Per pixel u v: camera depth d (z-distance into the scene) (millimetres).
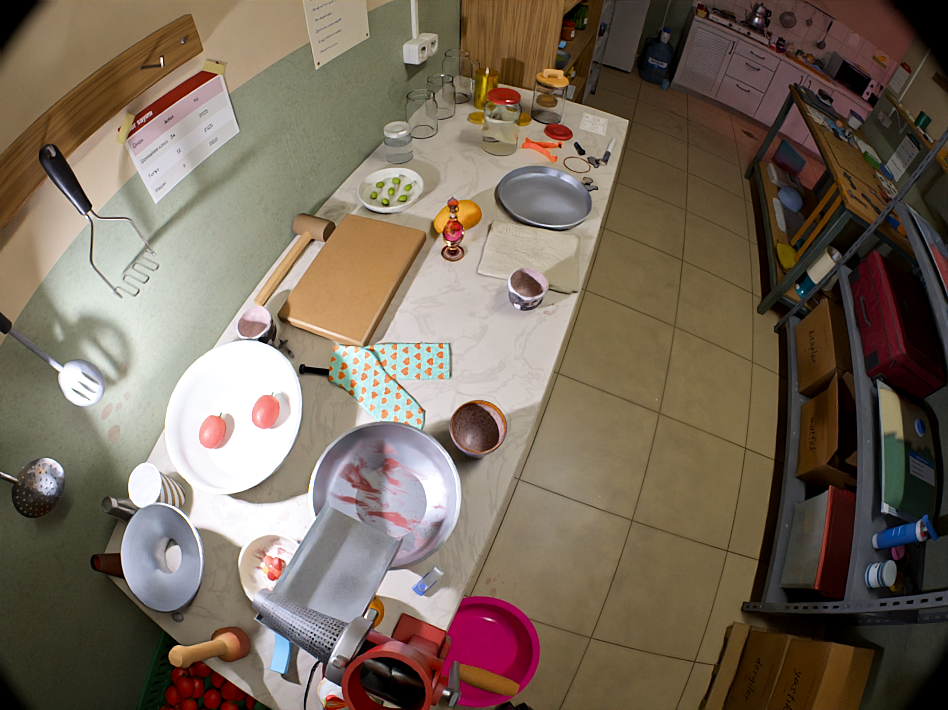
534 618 1294
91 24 244
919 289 1073
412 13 866
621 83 3095
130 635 639
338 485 627
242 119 590
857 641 890
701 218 2246
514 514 1471
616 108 2829
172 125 459
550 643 1250
